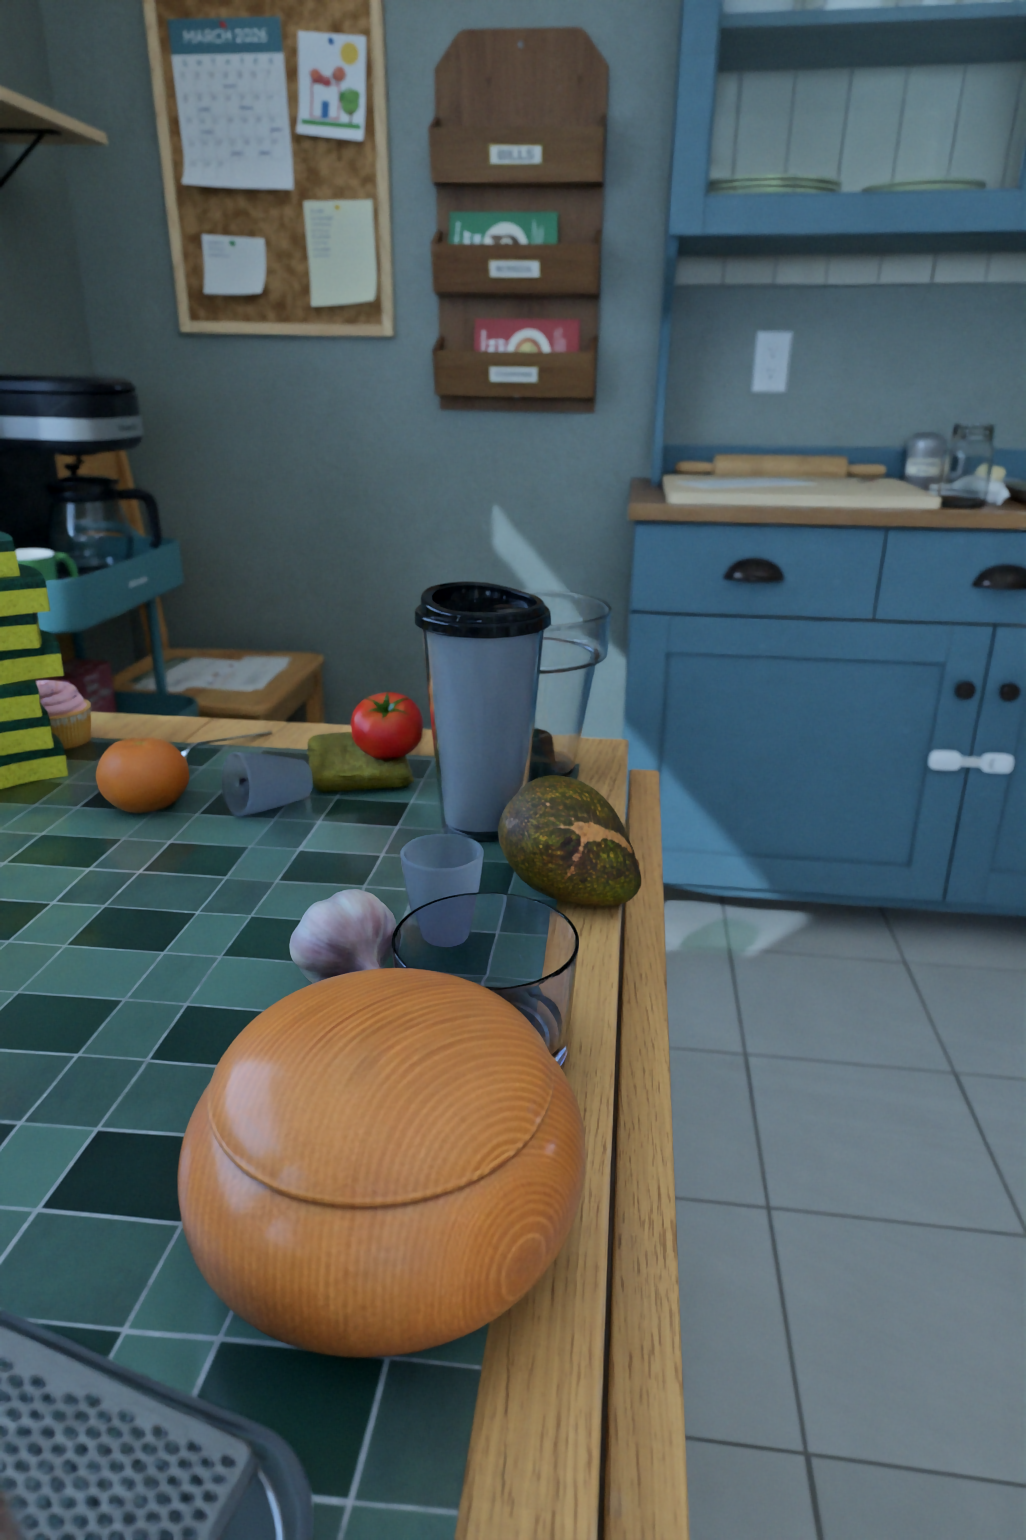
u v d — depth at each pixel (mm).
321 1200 319
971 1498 1060
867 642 1837
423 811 779
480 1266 326
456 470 2238
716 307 2065
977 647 1819
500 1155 335
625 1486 347
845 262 1996
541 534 2266
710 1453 1094
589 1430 333
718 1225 1376
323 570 2353
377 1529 303
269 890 659
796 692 1893
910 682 1862
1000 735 1871
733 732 1935
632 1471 351
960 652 1825
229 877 675
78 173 2114
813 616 1831
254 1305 327
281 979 564
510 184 2000
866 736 1908
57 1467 261
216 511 2333
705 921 2126
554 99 1960
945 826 1946
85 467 2105
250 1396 340
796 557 1798
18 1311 369
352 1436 327
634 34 1920
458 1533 304
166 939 602
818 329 2058
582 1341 362
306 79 1997
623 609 2306
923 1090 1640
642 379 2128
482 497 2252
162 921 621
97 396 1558
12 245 1952
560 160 1943
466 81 1966
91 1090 478
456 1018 371
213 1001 544
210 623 2432
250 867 689
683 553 1817
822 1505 1049
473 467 2231
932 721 1884
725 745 1946
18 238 1969
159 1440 271
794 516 1758
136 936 605
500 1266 330
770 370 2089
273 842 725
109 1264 388
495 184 2002
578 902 639
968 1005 1860
